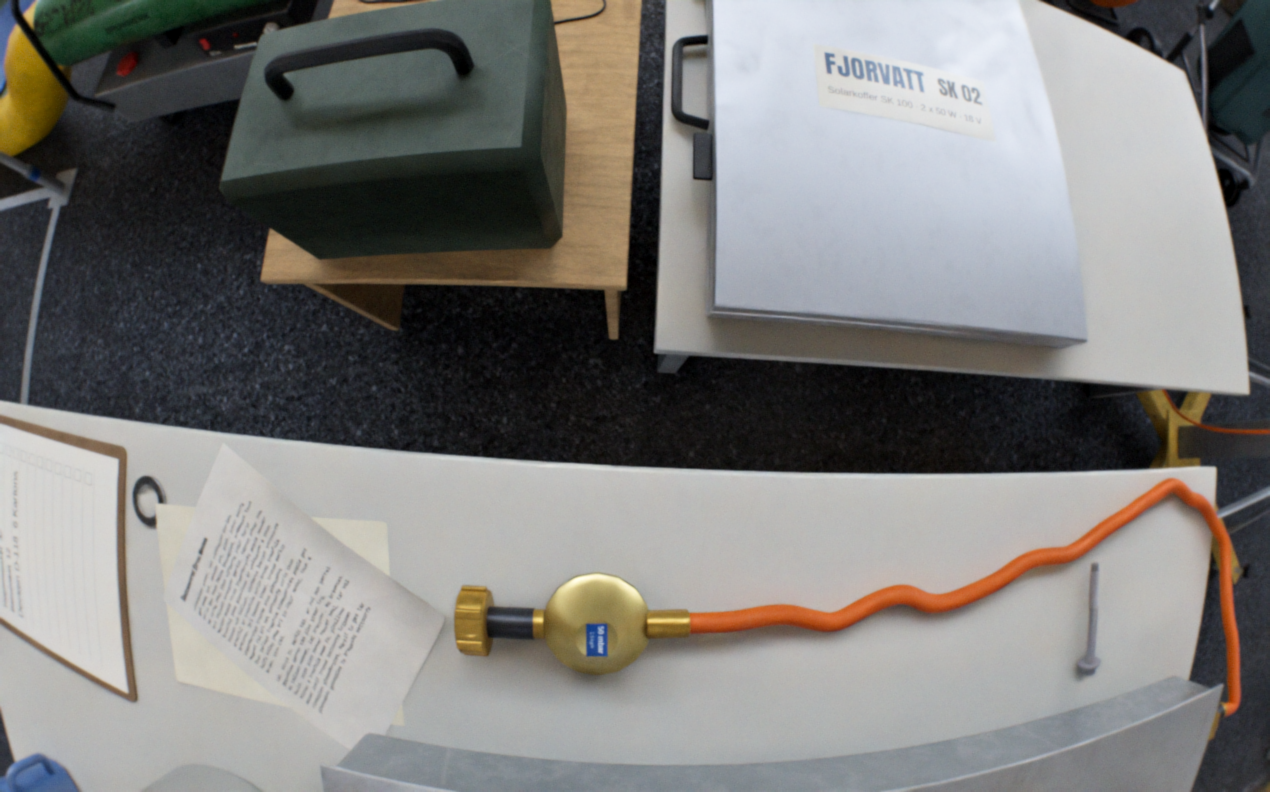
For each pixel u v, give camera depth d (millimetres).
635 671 351
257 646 347
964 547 360
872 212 616
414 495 361
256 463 362
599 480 363
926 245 613
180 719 338
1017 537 360
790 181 618
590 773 305
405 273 664
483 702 347
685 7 706
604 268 666
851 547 360
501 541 359
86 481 353
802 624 341
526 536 359
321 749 340
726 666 351
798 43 639
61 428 362
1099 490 364
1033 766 261
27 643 338
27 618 337
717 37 638
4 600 338
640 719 347
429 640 349
